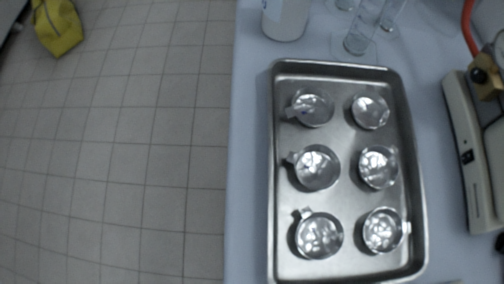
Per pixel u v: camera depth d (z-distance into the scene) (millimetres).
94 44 1563
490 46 287
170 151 1302
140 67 1488
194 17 1644
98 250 1097
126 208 1186
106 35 1592
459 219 333
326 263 314
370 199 347
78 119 1354
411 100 411
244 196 347
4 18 1370
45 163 1247
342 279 304
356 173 361
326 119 386
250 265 314
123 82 1448
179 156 1294
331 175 355
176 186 1238
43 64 1509
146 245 1125
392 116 396
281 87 409
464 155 340
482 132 328
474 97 340
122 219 1164
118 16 1660
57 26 1337
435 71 440
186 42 1561
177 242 1139
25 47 1581
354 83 417
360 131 385
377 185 351
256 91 406
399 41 462
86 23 1645
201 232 1161
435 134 388
